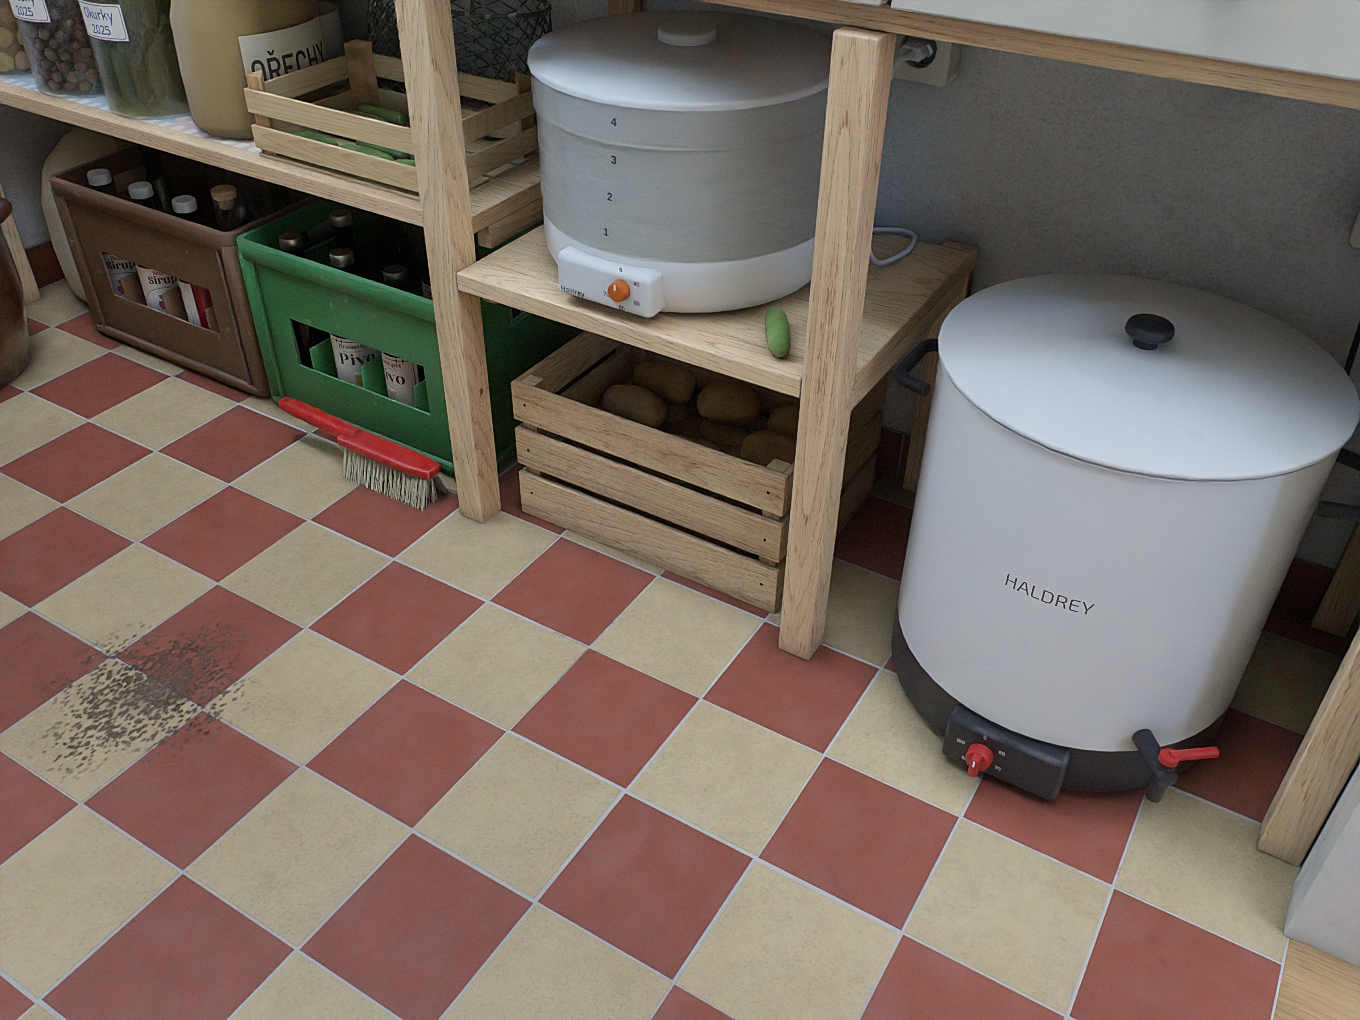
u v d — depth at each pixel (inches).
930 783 46.15
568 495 57.58
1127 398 38.51
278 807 44.83
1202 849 43.77
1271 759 47.36
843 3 36.09
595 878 42.43
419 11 44.37
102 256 70.14
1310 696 50.24
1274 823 42.70
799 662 51.54
